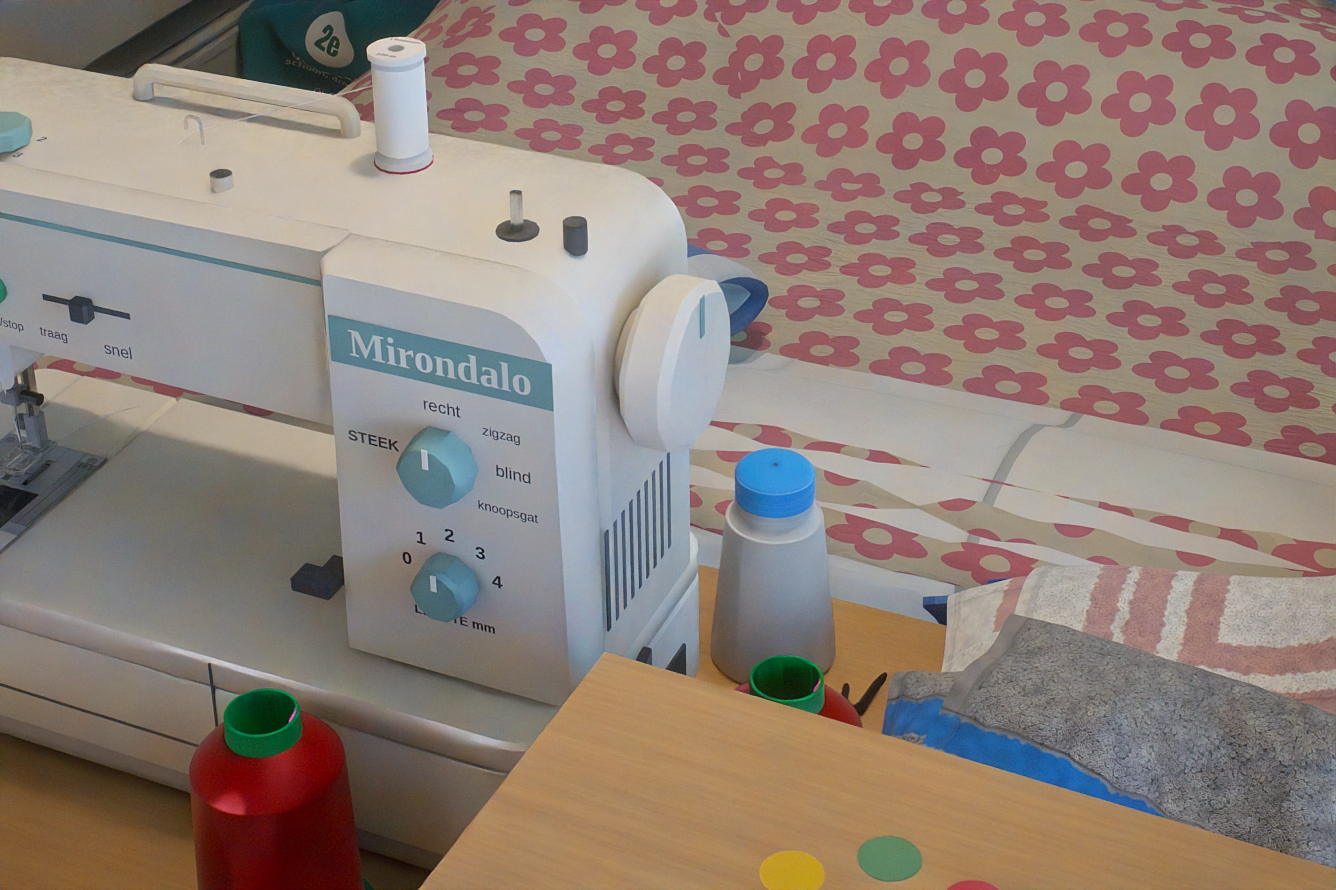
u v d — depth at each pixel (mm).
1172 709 975
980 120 1985
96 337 1001
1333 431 1588
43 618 1035
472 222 941
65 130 1029
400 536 956
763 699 876
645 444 927
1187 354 1686
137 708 1033
